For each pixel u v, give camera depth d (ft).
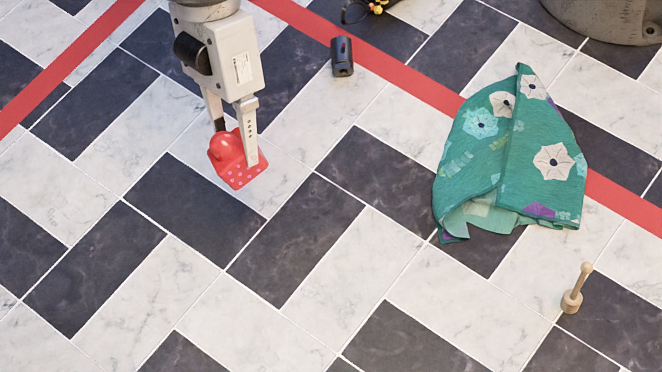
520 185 3.493
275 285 3.421
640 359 3.184
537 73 3.795
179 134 3.780
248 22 2.803
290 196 3.600
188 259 3.500
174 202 3.626
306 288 3.406
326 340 3.302
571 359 3.202
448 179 3.539
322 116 3.771
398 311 3.336
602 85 3.743
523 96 3.622
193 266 3.484
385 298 3.364
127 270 3.497
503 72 3.810
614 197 3.493
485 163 3.551
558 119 3.590
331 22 4.005
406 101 3.776
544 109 3.601
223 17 2.798
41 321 3.421
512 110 3.671
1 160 3.783
